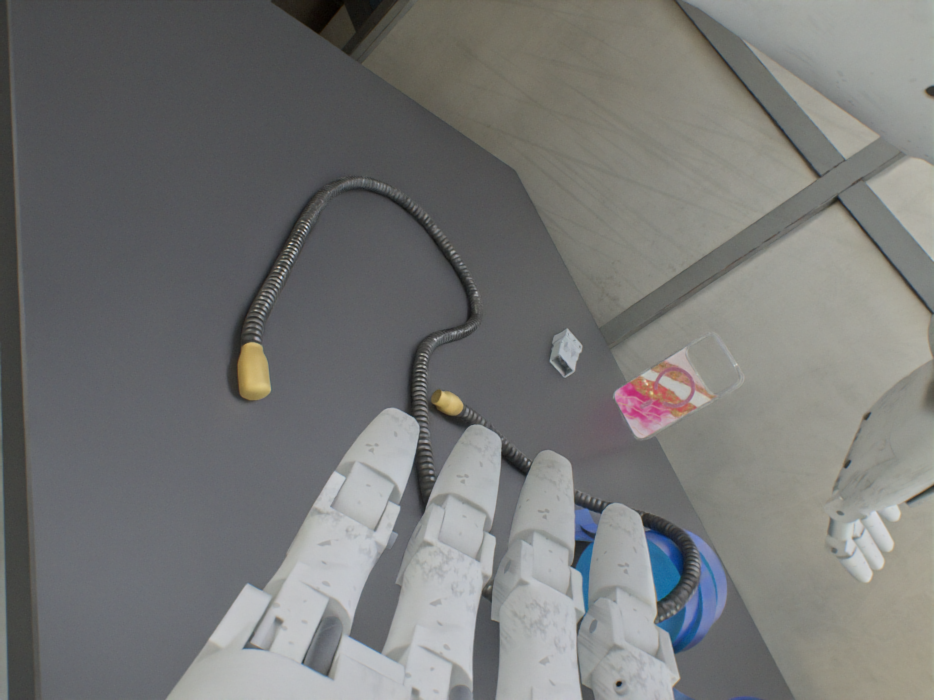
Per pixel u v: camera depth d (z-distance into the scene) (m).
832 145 1.003
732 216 1.096
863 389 0.930
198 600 0.325
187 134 0.532
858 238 0.972
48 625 0.272
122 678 0.281
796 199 1.020
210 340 0.426
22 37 0.453
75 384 0.340
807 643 0.913
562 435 0.743
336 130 0.748
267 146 0.615
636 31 1.287
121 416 0.349
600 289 1.225
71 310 0.362
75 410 0.332
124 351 0.373
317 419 0.460
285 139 0.648
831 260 0.989
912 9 0.141
